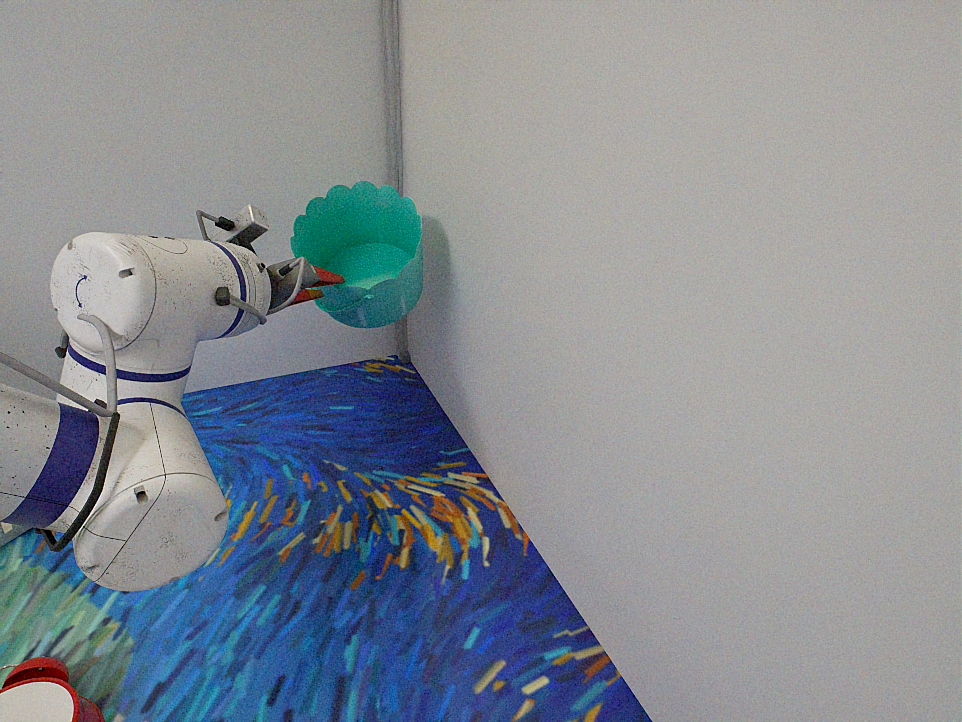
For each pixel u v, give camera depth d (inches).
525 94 24.17
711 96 15.59
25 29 30.10
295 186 39.13
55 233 34.80
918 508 12.55
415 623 27.31
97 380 19.72
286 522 32.38
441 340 39.71
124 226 36.11
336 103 37.78
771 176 14.37
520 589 29.15
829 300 13.57
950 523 12.02
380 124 39.51
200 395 42.58
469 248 32.45
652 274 19.00
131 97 33.23
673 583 20.91
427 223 38.07
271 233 39.92
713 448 17.87
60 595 27.91
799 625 16.06
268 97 36.04
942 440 11.87
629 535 22.95
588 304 22.69
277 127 37.02
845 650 14.86
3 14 29.51
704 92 15.78
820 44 12.70
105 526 15.54
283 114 36.82
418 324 43.96
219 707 23.73
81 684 24.32
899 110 11.52
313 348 45.27
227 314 22.21
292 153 38.10
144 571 16.79
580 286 22.98
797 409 14.88
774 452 15.79
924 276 11.64
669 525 20.53
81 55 31.48
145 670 24.93
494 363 32.12
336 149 39.10
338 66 36.82
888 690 13.96
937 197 11.18
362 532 31.96
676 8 16.14
